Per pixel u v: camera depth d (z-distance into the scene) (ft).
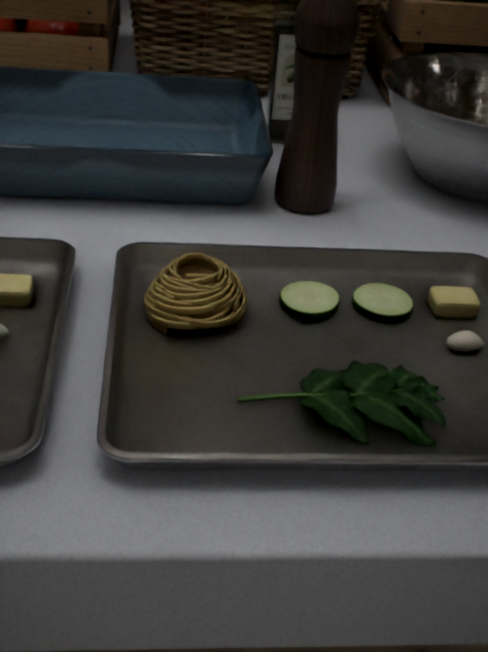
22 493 1.496
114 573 1.421
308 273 2.180
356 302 2.034
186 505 1.502
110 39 3.192
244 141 2.747
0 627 1.480
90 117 2.871
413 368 1.877
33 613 1.465
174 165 2.359
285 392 1.772
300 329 1.969
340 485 1.573
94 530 1.439
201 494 1.527
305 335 1.950
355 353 1.907
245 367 1.832
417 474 1.613
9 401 1.681
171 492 1.525
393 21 3.228
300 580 1.465
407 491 1.574
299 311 1.981
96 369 1.802
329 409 1.691
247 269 2.167
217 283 1.906
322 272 2.186
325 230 2.407
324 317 1.994
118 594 1.452
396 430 1.699
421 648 1.771
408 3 3.059
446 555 1.460
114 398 1.670
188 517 1.479
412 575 1.479
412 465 1.590
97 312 1.979
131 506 1.490
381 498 1.553
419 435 1.673
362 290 2.077
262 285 2.116
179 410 1.698
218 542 1.438
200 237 2.316
